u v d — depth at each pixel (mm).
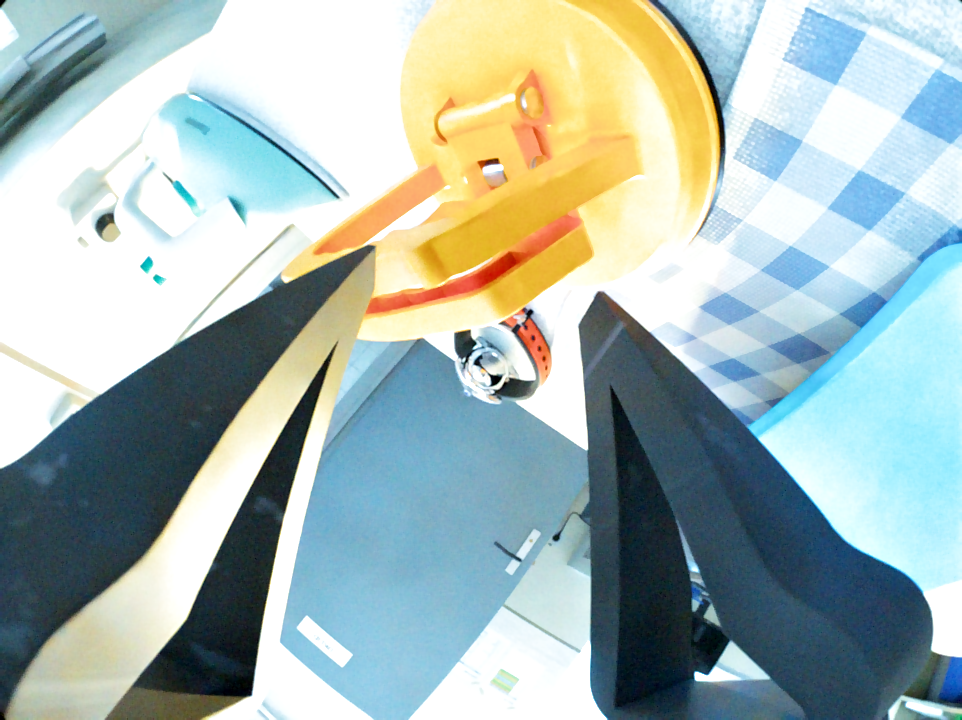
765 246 91
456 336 253
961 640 104
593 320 69
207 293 583
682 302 133
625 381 57
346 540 1316
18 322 264
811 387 87
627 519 54
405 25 101
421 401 1564
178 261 202
